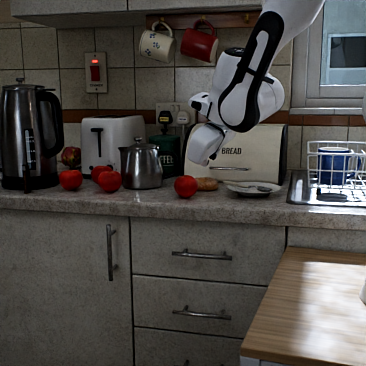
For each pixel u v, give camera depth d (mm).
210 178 1326
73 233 1242
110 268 1190
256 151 1382
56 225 1249
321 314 756
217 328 1200
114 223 1208
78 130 1796
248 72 942
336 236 1080
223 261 1158
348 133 1567
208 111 1135
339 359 629
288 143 1620
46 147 1324
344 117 1560
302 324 724
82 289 1272
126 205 1165
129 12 1385
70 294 1284
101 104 1752
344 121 1562
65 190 1303
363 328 711
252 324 725
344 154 1185
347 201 1176
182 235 1170
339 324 724
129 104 1726
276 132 1417
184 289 1199
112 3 1371
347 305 788
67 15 1432
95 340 1296
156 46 1381
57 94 1786
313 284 874
